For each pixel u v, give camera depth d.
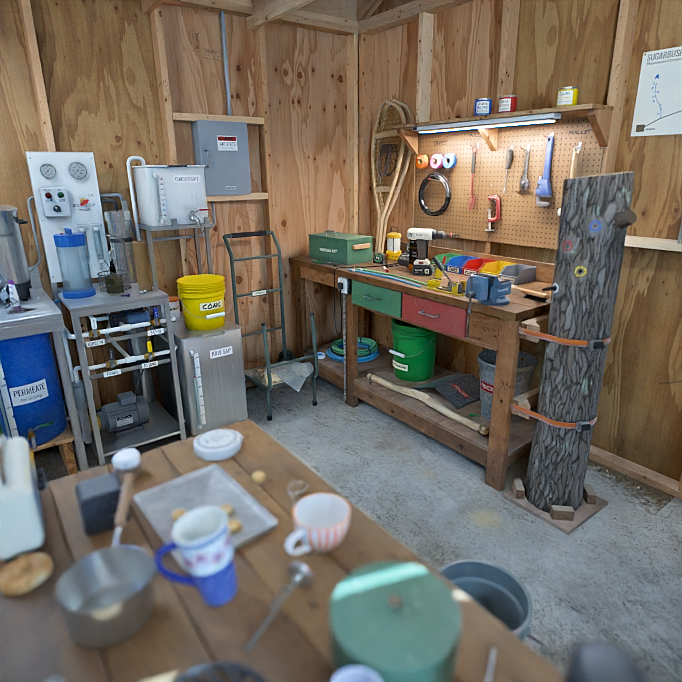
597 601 1.794
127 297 2.437
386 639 0.714
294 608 0.873
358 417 3.158
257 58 3.106
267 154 3.259
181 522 0.870
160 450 1.376
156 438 2.649
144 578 0.908
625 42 2.163
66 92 2.602
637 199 2.315
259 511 1.116
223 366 2.799
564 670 1.547
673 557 1.991
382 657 0.688
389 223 3.693
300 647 0.801
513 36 2.605
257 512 1.115
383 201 3.584
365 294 2.912
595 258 1.886
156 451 1.371
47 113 2.504
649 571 1.924
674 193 2.190
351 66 3.499
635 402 2.507
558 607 1.771
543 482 2.211
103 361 3.050
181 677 0.736
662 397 2.399
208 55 2.974
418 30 3.129
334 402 3.366
